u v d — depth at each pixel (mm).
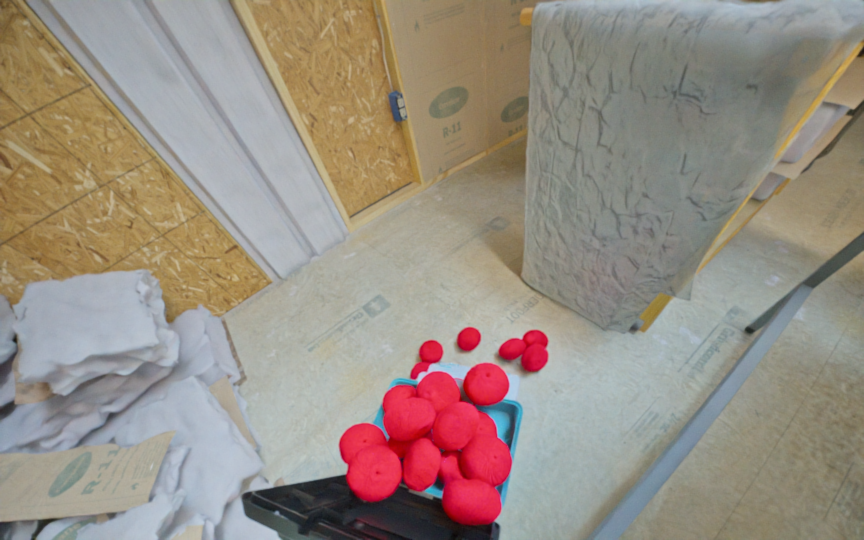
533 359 854
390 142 1405
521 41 1398
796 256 998
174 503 585
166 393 870
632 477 722
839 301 877
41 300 720
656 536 650
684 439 546
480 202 1478
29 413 773
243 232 1164
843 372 761
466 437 469
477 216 1414
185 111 840
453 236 1356
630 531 663
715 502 663
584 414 825
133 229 933
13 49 561
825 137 833
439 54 1214
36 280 837
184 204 987
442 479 480
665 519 664
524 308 1059
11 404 814
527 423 838
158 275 1069
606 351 917
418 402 437
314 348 1125
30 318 677
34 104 633
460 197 1536
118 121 755
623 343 922
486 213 1416
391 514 444
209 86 840
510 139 1790
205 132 908
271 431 961
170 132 847
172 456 691
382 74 1183
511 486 757
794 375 781
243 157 1037
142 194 893
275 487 340
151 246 998
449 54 1236
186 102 829
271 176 1108
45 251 813
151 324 729
